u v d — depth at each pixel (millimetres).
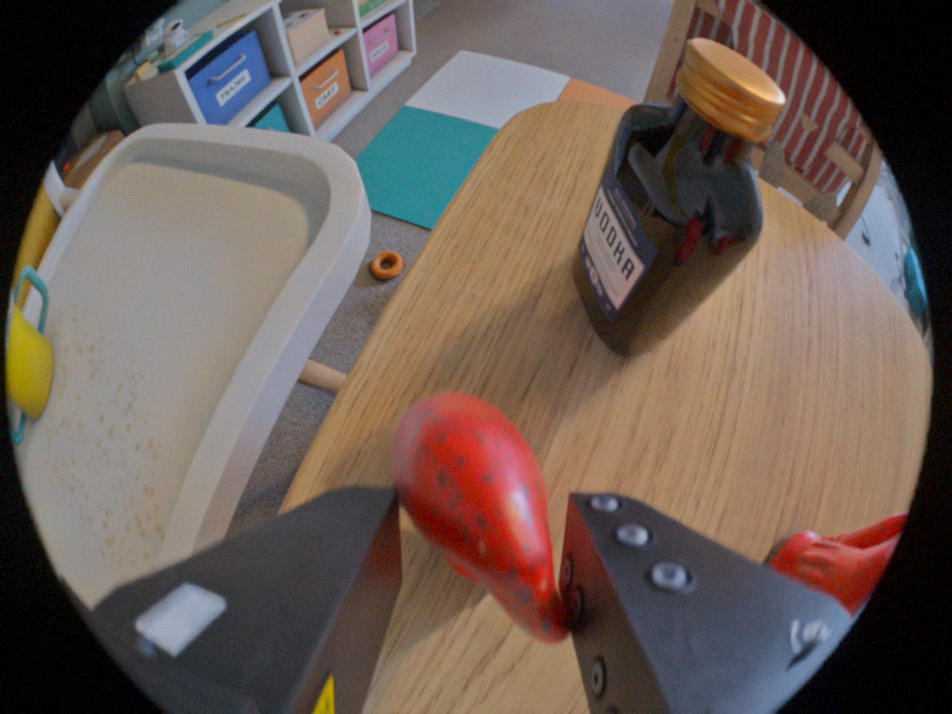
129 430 169
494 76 1344
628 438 183
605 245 159
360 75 1166
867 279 220
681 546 64
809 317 205
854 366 195
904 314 212
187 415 173
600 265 169
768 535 165
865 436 179
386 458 181
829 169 405
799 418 185
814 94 290
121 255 206
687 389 191
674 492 175
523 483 70
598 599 61
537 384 192
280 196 215
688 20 323
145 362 182
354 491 90
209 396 177
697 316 204
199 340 186
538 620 70
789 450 179
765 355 197
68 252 213
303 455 905
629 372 194
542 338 199
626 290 155
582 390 191
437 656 152
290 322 169
